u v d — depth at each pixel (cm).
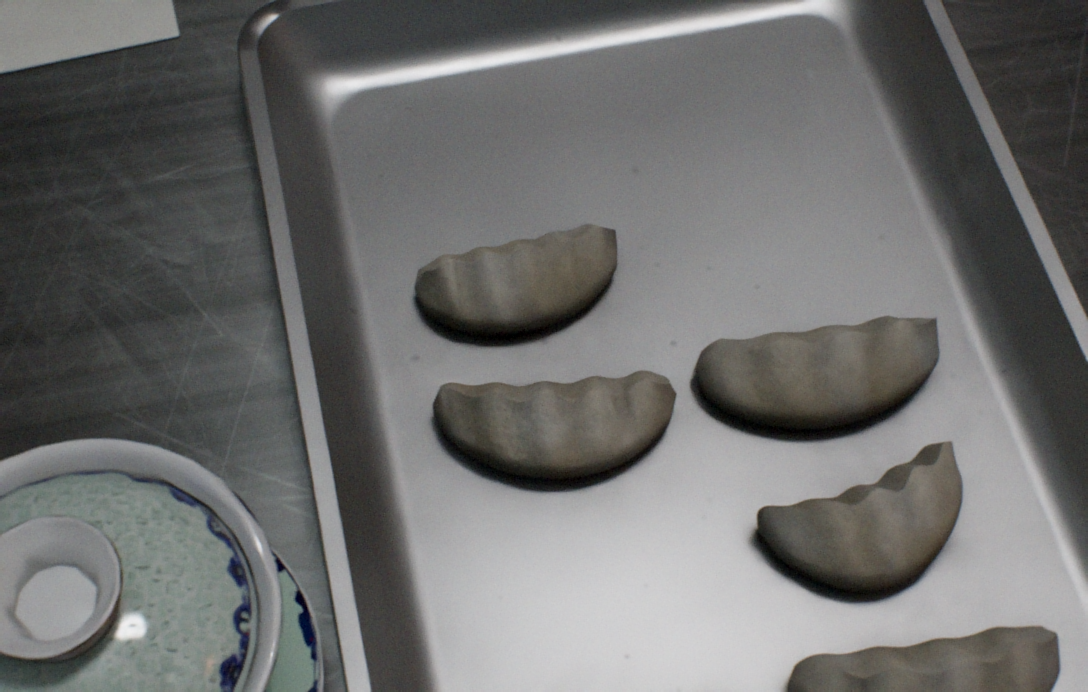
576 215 54.2
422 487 49.1
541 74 57.2
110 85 57.0
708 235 53.8
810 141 55.8
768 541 47.3
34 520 38.2
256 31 54.9
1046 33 58.5
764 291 52.7
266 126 52.9
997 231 52.2
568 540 48.2
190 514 40.8
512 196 54.5
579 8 57.6
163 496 41.1
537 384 48.9
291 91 55.7
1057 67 57.7
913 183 54.9
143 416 50.4
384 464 49.3
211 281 52.9
